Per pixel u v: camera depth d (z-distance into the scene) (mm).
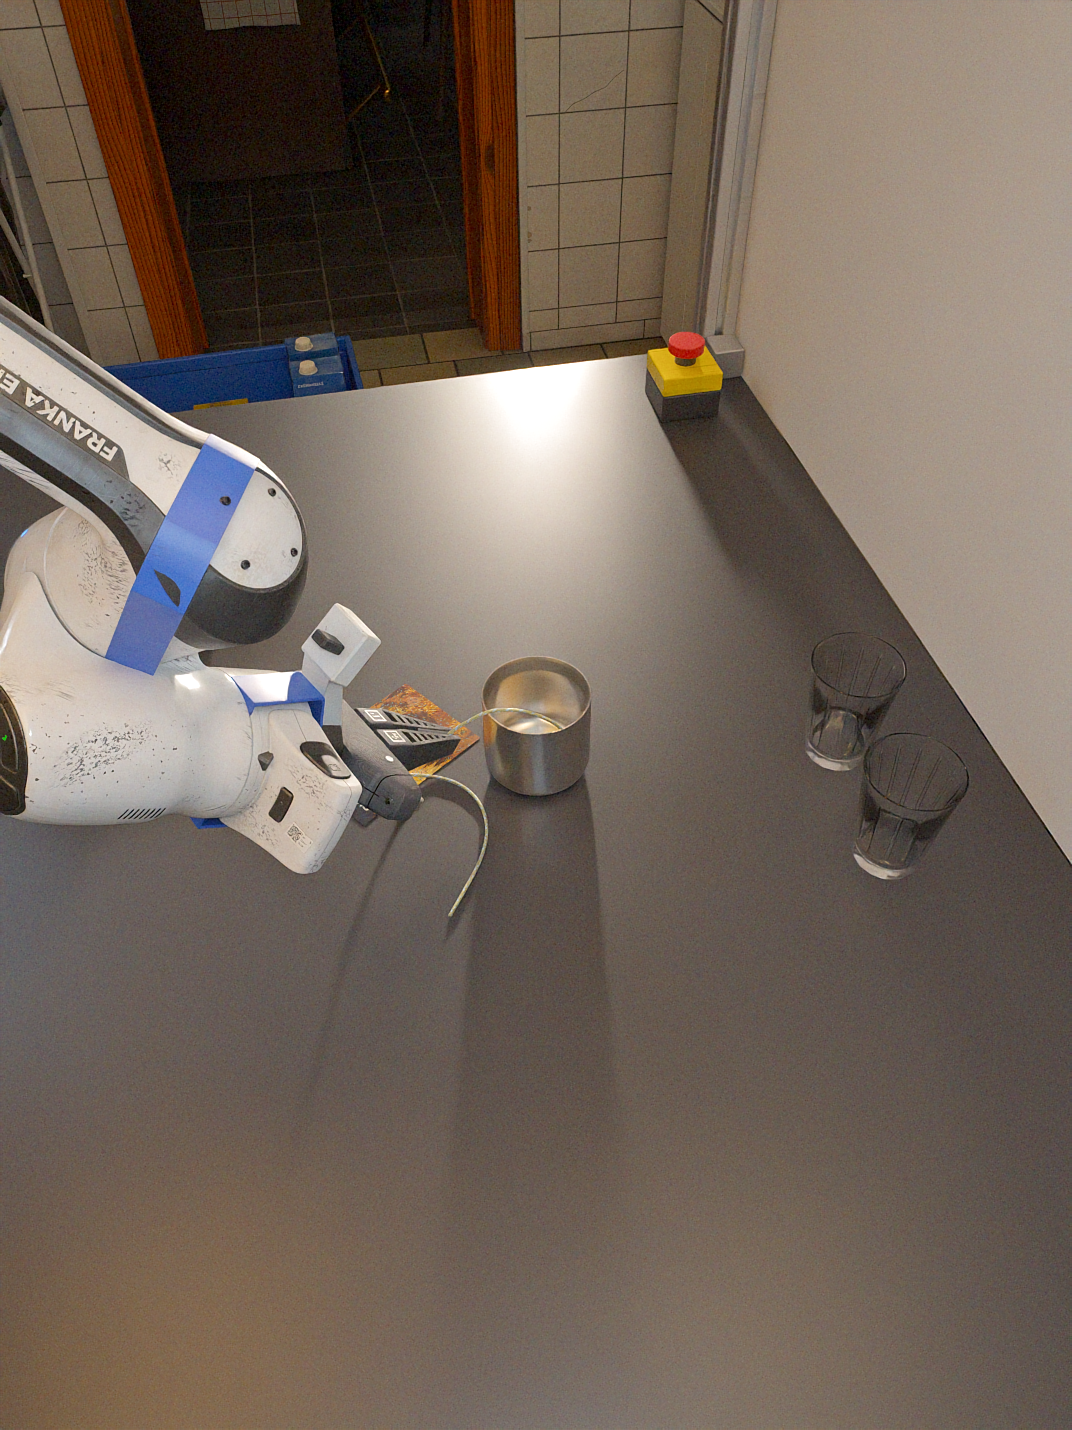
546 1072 723
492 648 1000
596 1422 589
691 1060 728
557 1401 596
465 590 1056
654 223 2841
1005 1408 591
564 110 2601
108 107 2422
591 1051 733
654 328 3056
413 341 3075
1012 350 798
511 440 1231
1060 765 824
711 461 1198
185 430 523
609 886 822
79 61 2350
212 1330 621
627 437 1232
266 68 3645
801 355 1149
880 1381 600
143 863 842
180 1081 722
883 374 987
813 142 1045
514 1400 596
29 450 472
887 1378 601
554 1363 608
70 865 841
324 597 1051
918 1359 607
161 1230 658
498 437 1235
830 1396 596
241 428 1254
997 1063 724
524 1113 705
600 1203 666
